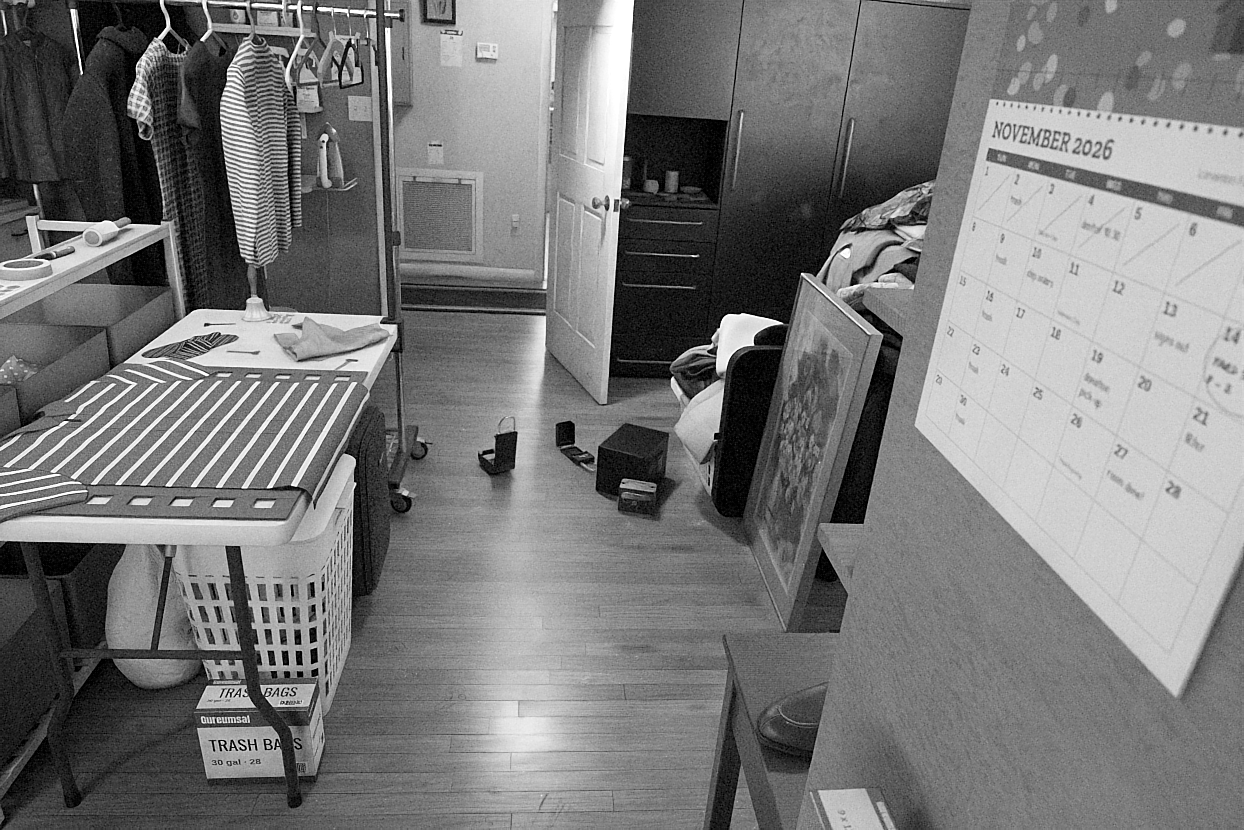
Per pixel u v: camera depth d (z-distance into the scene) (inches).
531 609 95.55
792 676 46.09
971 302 20.64
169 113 94.49
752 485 113.06
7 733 66.15
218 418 68.47
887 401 100.54
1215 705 12.98
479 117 212.48
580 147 148.58
